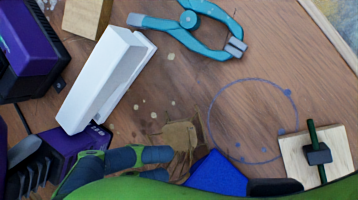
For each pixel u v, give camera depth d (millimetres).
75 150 253
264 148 250
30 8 320
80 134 284
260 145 252
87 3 281
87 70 236
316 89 221
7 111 425
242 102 251
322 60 214
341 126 207
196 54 262
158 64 282
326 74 215
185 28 247
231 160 268
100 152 127
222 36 247
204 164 234
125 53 221
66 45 335
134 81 299
